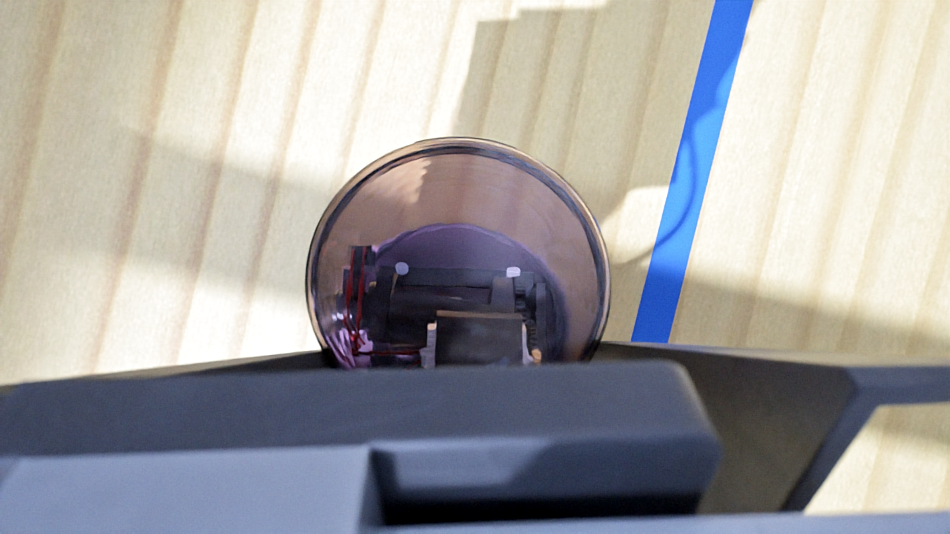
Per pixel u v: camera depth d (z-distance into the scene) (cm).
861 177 27.0
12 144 24.7
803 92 26.6
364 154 25.6
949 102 27.1
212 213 25.3
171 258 25.3
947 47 27.0
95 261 25.1
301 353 11.1
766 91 26.5
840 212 27.0
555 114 26.0
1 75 24.5
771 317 27.0
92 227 25.0
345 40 25.3
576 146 26.1
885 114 26.9
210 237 25.3
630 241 26.4
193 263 25.3
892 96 26.9
